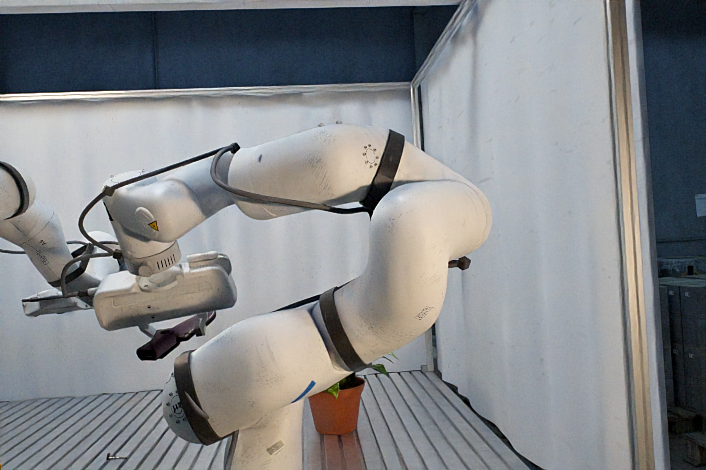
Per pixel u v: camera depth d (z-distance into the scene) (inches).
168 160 70.37
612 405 29.63
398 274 19.21
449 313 64.44
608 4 25.84
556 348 35.74
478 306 52.12
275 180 22.89
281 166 22.62
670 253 292.58
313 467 42.62
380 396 61.23
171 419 23.50
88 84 254.55
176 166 27.76
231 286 32.55
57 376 69.00
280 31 267.13
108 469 44.51
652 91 293.27
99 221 69.98
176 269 32.77
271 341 20.75
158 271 30.47
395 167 22.73
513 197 41.93
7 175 33.41
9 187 33.31
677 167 294.26
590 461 32.80
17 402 67.43
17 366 68.53
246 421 21.65
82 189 69.48
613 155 26.15
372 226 19.97
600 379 30.47
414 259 18.80
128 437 52.23
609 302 29.46
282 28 267.29
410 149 24.67
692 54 296.97
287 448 25.69
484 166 48.72
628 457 28.77
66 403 66.35
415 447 46.15
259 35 265.71
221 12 263.51
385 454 44.43
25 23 251.43
